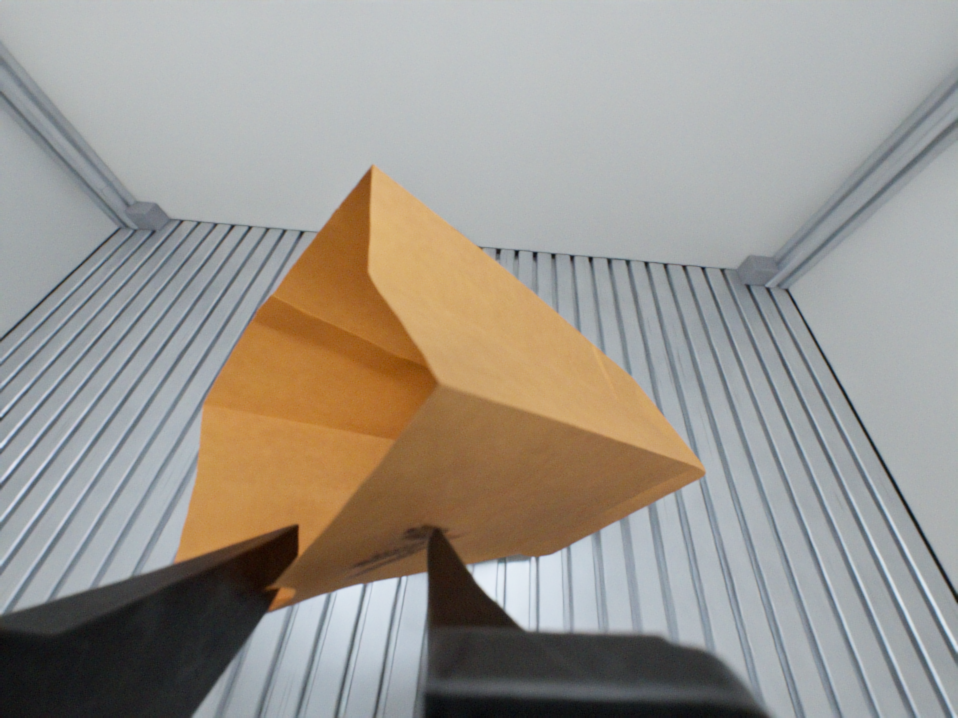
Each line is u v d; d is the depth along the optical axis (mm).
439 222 127
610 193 523
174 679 65
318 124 484
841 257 506
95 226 598
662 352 512
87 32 422
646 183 505
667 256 607
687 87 406
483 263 144
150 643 60
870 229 471
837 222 483
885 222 453
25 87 469
